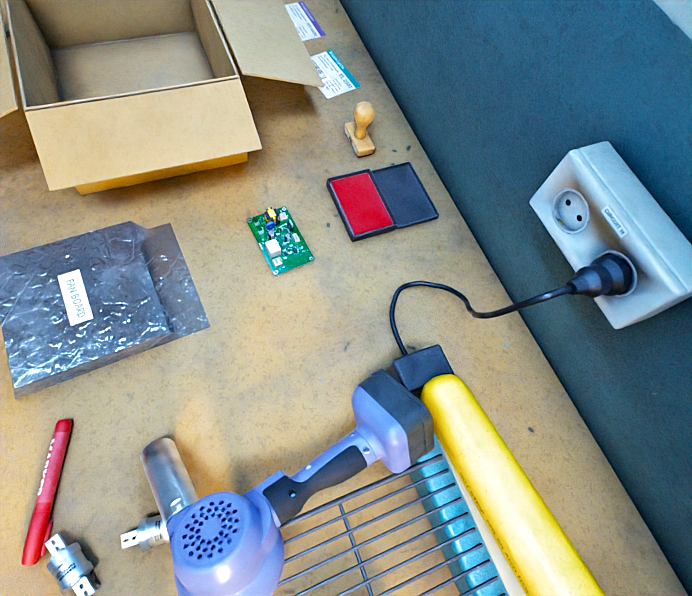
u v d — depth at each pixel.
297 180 0.695
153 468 0.462
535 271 0.587
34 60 0.616
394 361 0.490
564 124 0.481
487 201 0.637
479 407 0.438
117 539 0.473
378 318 0.610
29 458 0.496
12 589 0.448
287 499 0.395
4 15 0.773
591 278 0.394
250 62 0.578
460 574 0.438
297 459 0.523
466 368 0.593
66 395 0.527
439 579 0.489
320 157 0.719
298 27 0.843
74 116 0.516
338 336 0.593
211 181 0.676
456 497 0.469
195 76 0.758
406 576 0.486
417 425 0.418
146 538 0.452
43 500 0.468
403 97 0.772
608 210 0.398
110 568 0.462
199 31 0.764
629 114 0.414
